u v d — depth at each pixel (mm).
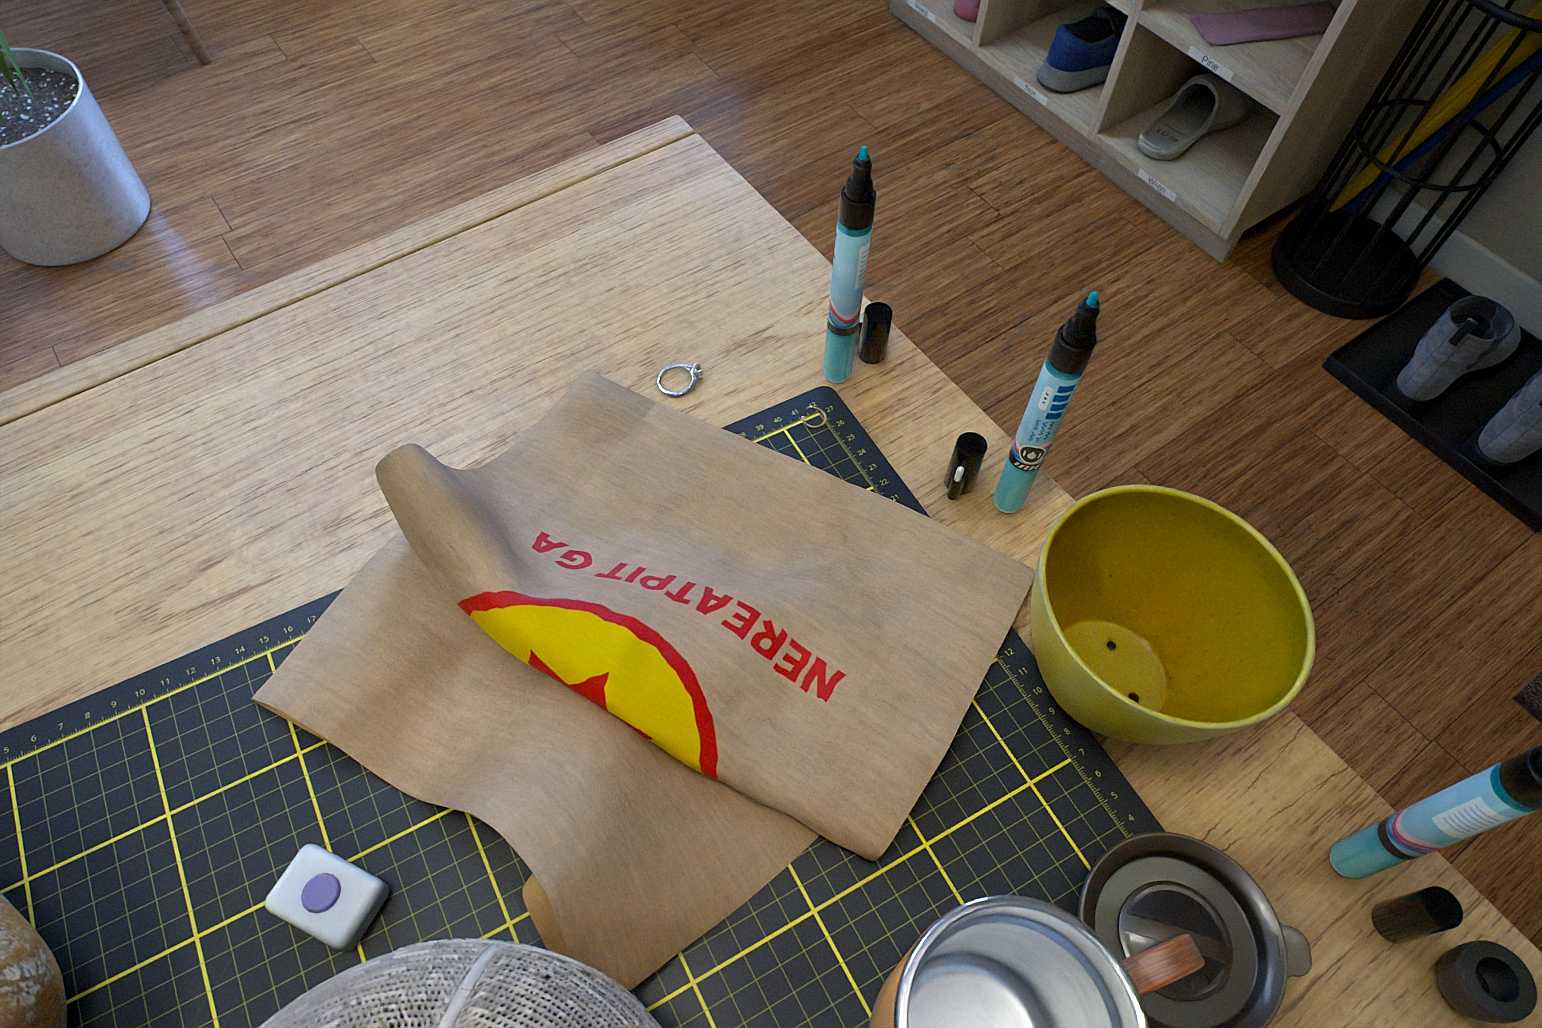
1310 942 362
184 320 512
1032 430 404
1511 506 1372
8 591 427
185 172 1700
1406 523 1367
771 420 481
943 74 1893
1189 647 406
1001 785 387
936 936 273
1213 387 1491
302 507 453
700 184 576
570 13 1975
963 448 441
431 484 372
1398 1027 348
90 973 346
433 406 486
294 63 1869
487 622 370
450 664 406
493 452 472
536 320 517
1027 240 1654
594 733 359
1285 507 1377
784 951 354
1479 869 1121
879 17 1990
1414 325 1560
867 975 350
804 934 357
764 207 567
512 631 364
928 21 1923
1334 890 372
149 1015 339
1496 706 1226
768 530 446
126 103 1795
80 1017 339
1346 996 353
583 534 426
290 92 1823
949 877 369
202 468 463
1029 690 409
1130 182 1706
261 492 457
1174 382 1495
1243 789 392
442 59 1886
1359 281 1606
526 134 1773
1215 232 1552
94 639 416
